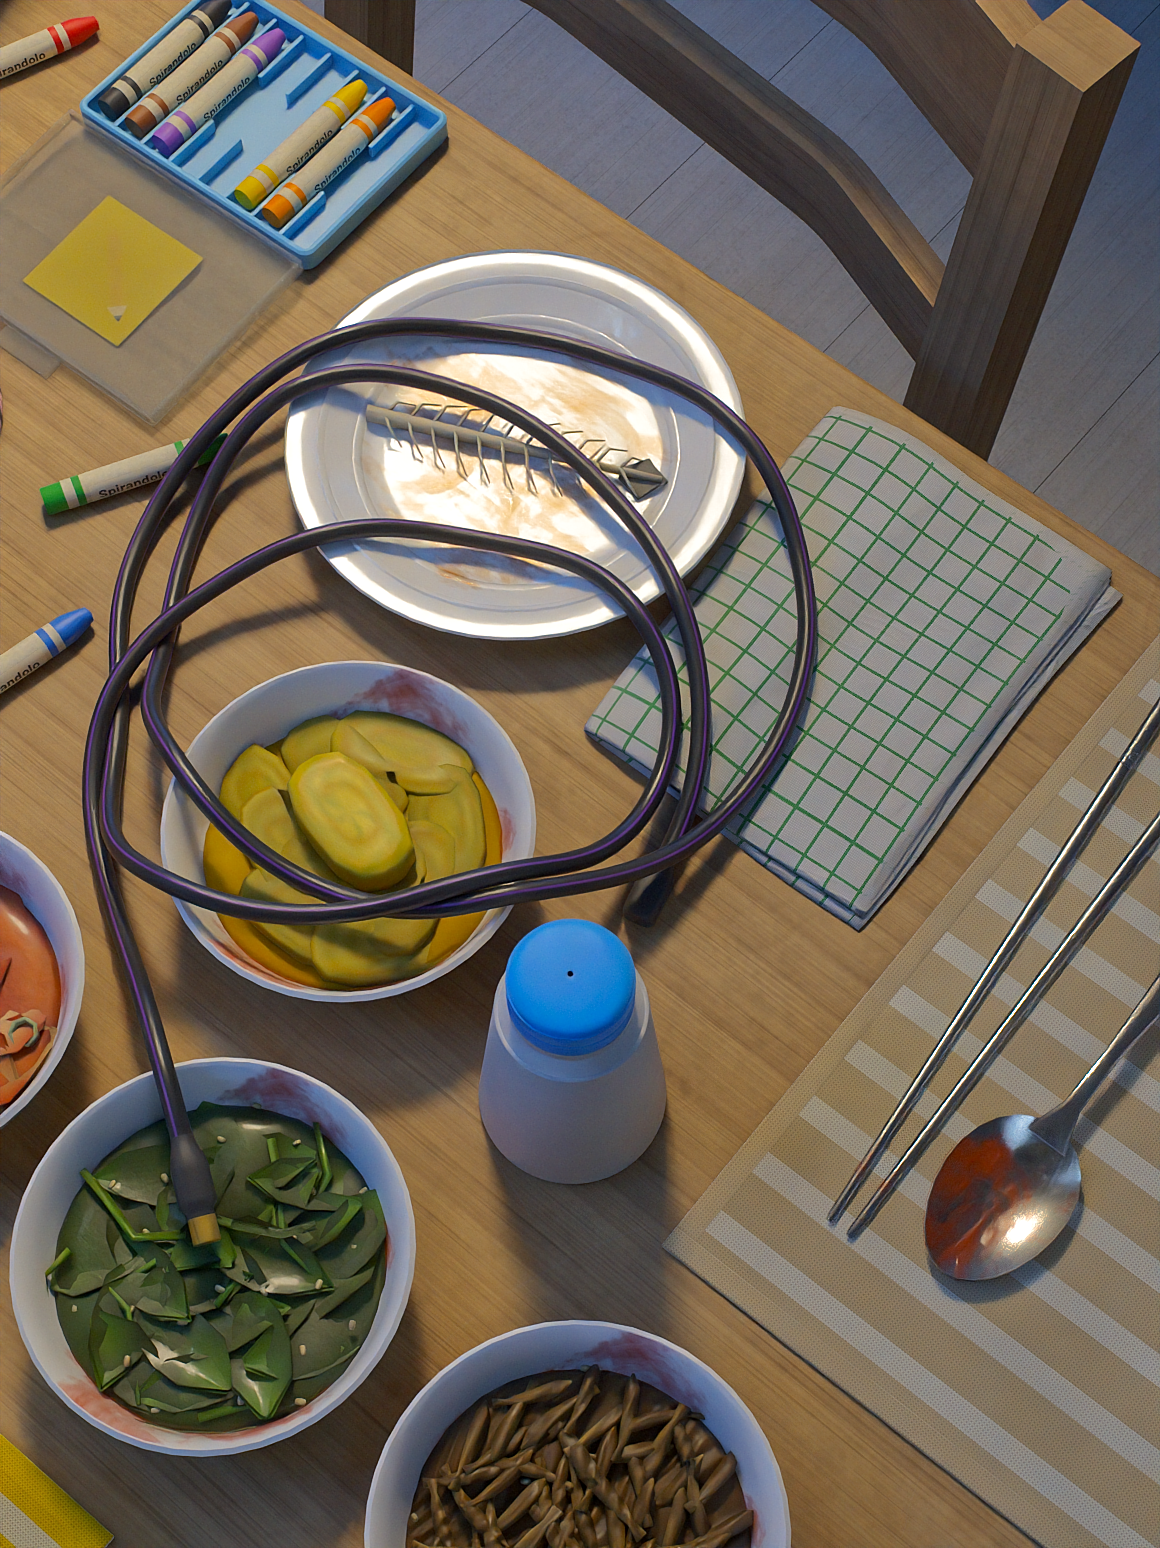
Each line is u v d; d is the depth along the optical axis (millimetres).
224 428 922
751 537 914
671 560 887
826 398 945
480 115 1947
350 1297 782
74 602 909
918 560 908
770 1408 781
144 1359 772
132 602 909
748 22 1986
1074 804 869
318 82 1010
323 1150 798
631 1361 765
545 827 869
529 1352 763
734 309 963
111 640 894
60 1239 788
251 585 912
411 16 1243
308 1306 778
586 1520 746
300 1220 792
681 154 1929
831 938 850
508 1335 757
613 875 827
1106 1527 763
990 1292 795
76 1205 792
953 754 874
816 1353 787
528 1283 799
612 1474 757
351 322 941
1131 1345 788
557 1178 808
